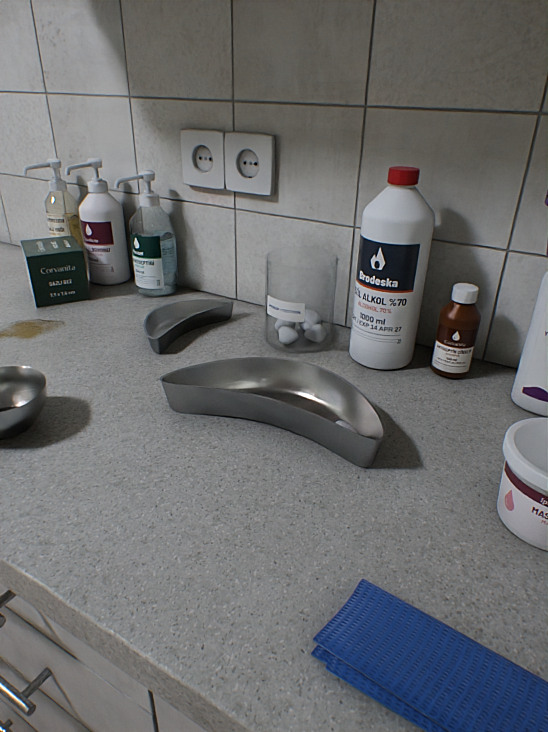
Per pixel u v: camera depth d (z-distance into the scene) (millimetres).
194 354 714
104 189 885
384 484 490
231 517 450
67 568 401
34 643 579
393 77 626
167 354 713
